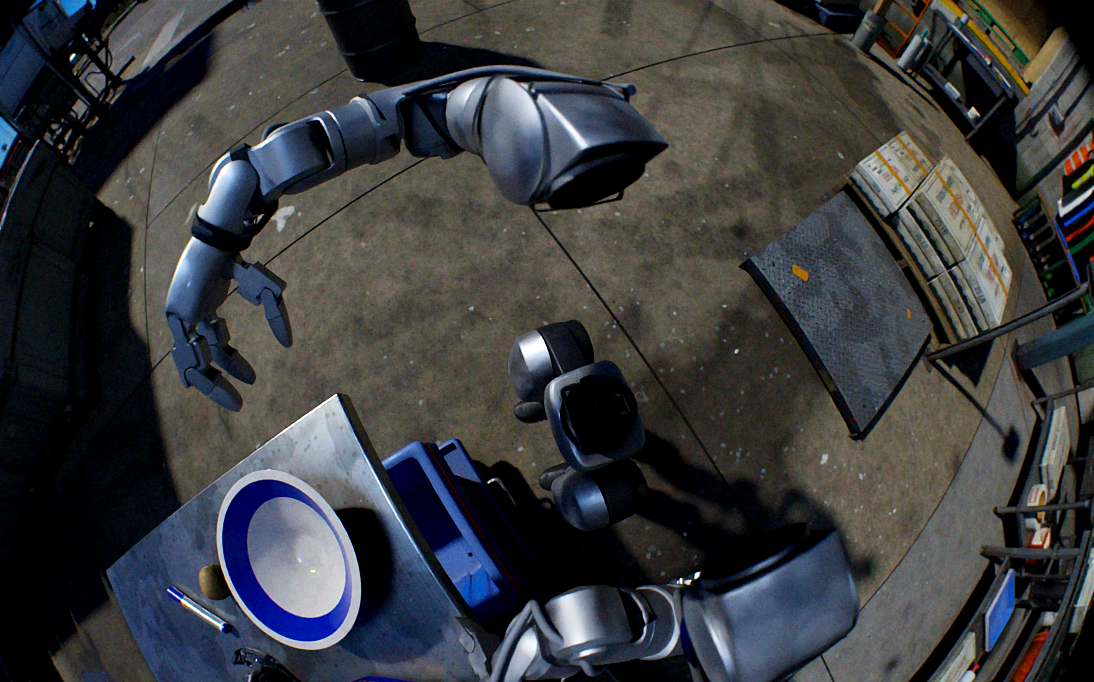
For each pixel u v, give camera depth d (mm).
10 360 594
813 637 102
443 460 844
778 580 108
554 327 579
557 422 482
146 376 1352
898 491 1070
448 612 340
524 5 1882
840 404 1145
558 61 1683
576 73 1650
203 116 1875
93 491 1188
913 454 1101
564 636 201
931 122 1645
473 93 217
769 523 1102
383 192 1498
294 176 237
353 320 1354
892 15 1675
